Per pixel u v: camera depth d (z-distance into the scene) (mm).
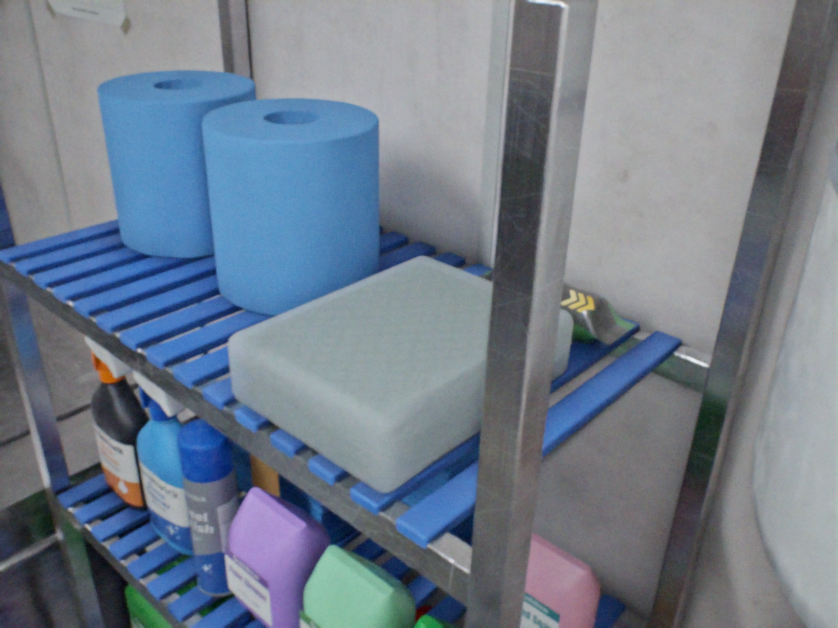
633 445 942
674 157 786
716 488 883
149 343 812
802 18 636
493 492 494
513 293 427
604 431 965
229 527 978
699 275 810
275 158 774
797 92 657
